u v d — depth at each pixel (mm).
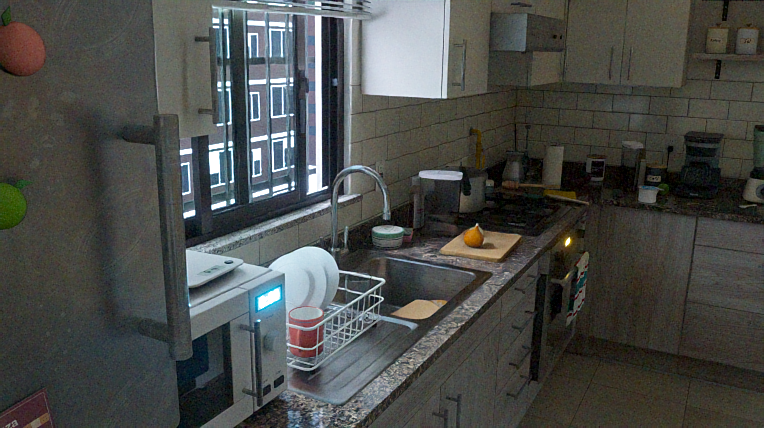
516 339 2418
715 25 3391
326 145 2371
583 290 2954
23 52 492
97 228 594
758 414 2994
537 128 3962
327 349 1589
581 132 3841
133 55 604
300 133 2115
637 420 2944
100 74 575
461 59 2248
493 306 2103
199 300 1151
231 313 1175
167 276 611
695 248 3119
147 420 680
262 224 1958
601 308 3402
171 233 600
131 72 605
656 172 3423
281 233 2034
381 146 2539
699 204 3139
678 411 3020
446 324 1739
